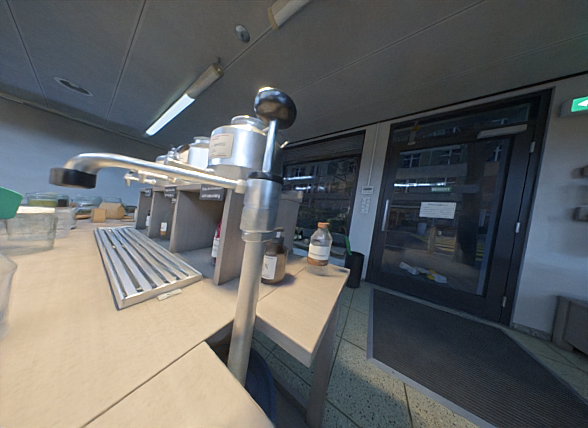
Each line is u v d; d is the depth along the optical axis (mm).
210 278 298
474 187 1114
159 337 161
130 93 1375
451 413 504
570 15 653
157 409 105
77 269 289
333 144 1774
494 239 1051
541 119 967
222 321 190
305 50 884
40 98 1565
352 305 1069
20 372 120
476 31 733
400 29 750
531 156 978
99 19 816
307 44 852
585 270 837
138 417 101
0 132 1609
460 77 967
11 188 1698
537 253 928
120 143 2346
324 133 1775
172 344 154
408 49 834
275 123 166
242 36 827
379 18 715
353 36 796
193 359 141
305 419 418
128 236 515
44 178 1856
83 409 102
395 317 971
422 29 743
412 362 670
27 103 1497
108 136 2236
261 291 267
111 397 109
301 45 860
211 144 370
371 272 1452
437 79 993
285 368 603
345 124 1566
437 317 1008
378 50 852
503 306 990
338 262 1620
